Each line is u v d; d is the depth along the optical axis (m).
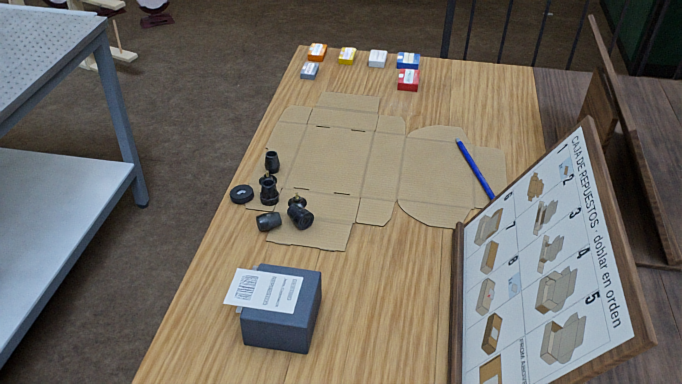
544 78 1.669
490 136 1.444
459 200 1.255
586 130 0.946
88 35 1.805
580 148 0.933
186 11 3.832
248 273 0.990
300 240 1.154
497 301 0.921
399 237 1.170
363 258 1.125
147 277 2.099
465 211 1.228
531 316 0.827
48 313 1.972
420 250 1.144
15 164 2.205
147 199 2.373
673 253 1.110
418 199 1.255
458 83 1.639
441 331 0.999
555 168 0.969
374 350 0.968
